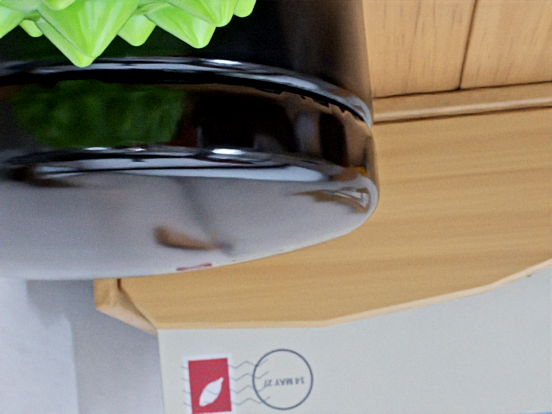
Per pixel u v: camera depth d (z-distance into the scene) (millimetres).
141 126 157
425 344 480
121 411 605
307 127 170
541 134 435
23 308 453
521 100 434
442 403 478
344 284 430
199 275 436
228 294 433
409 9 353
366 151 185
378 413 480
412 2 347
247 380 484
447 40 383
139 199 165
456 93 436
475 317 479
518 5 356
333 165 173
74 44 104
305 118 170
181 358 487
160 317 434
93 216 169
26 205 164
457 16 361
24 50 158
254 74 166
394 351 481
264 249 202
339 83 178
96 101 157
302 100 171
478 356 478
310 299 430
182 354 487
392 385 480
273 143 165
